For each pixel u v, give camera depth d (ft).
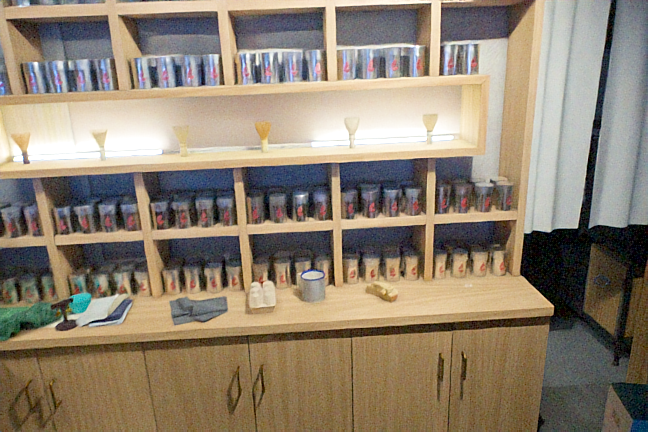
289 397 5.811
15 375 5.525
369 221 6.016
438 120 6.176
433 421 6.029
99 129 5.808
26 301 6.142
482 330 5.672
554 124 6.156
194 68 5.409
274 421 5.903
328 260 6.240
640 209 6.626
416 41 6.046
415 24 5.994
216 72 5.416
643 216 6.637
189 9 5.185
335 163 5.769
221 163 5.529
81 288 6.137
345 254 6.461
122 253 6.689
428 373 5.812
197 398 5.746
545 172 6.352
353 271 6.263
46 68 5.564
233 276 6.192
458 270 6.333
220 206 5.889
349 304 5.812
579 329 9.404
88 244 6.607
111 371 5.576
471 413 6.023
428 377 5.829
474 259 6.338
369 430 6.019
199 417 5.829
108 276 6.170
